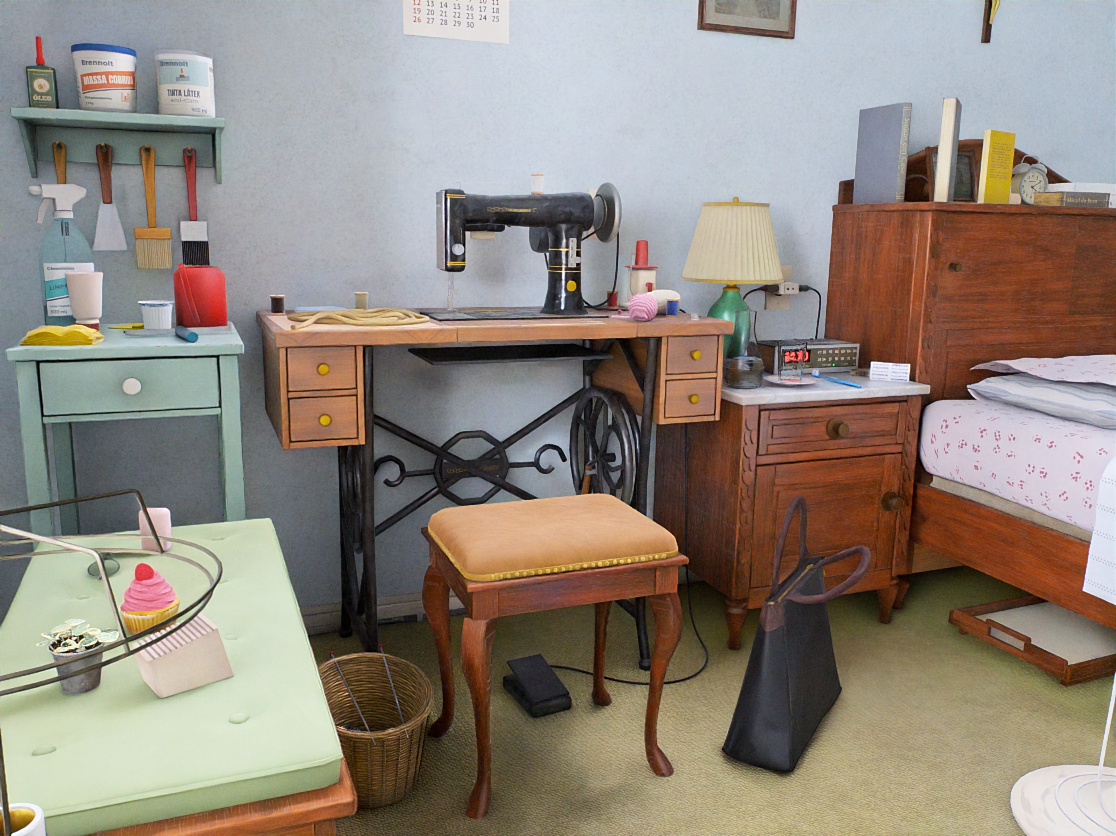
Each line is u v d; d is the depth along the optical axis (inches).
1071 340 95.84
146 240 73.94
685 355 76.89
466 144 83.69
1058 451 75.84
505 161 85.29
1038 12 104.53
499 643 85.39
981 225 88.98
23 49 70.12
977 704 75.69
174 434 79.13
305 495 84.20
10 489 75.30
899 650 85.32
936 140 102.62
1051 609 92.00
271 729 35.69
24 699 37.30
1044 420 81.90
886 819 60.58
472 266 85.97
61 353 59.73
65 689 37.66
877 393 84.00
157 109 74.14
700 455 86.85
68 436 73.57
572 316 77.14
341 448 80.40
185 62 69.80
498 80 83.69
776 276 85.93
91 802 31.73
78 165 72.85
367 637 72.56
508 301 87.88
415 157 82.25
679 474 90.84
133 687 38.39
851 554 69.19
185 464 79.90
